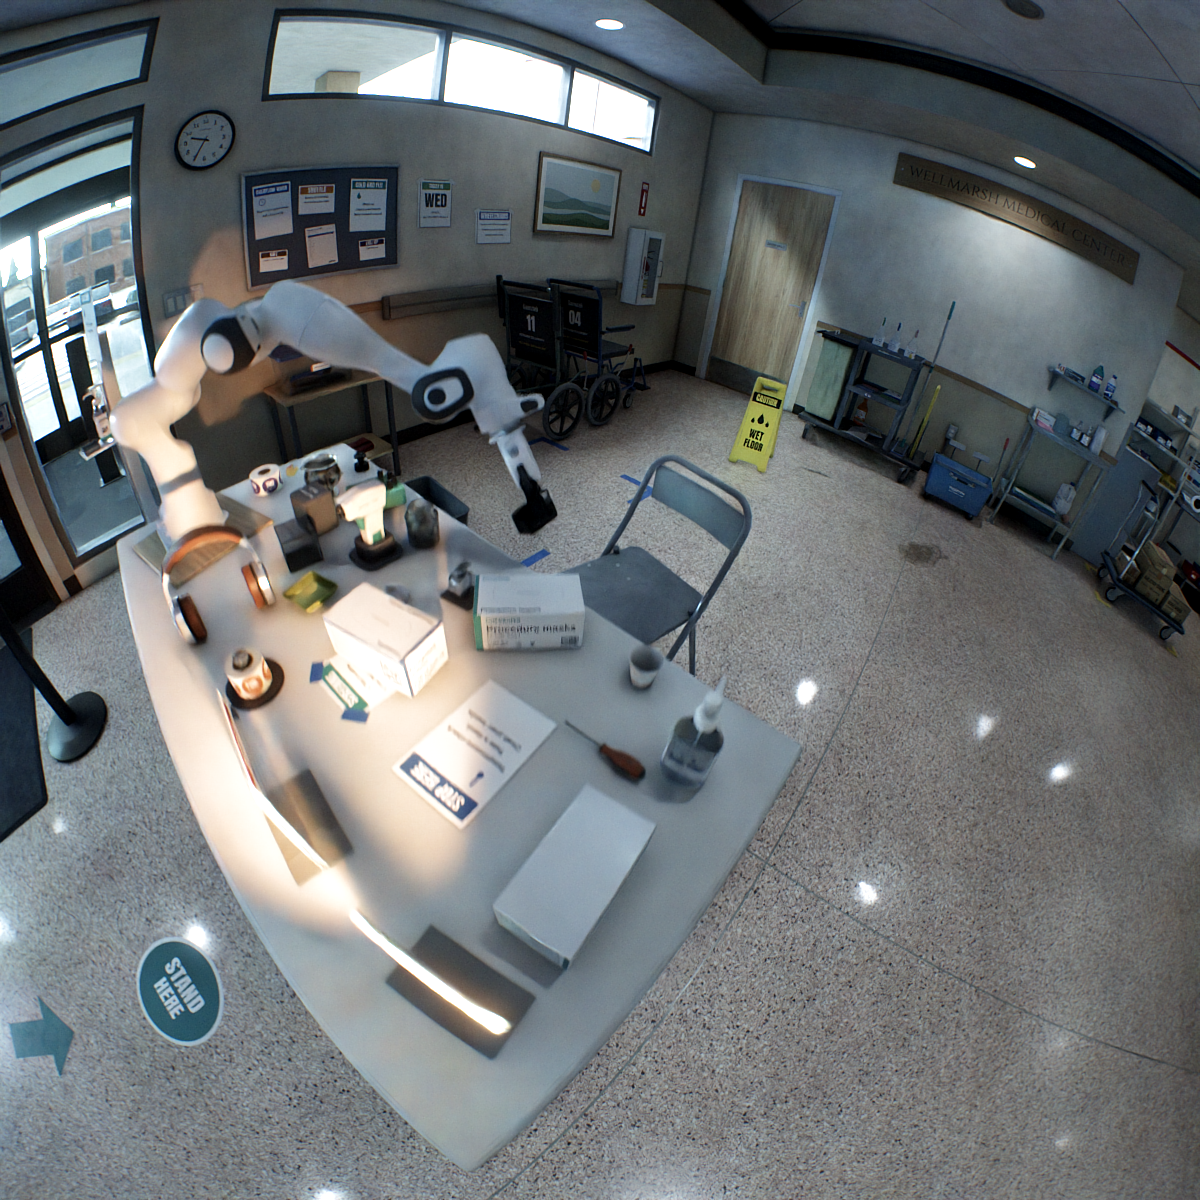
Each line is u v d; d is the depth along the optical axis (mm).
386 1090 317
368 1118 616
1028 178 2152
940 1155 516
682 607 1409
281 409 2237
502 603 796
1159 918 897
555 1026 410
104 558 1694
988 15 888
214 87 976
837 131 2936
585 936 430
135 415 652
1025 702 1855
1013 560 2939
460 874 534
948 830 1358
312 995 379
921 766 1565
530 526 943
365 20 1258
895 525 3010
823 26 1866
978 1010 863
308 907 458
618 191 3226
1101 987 780
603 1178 590
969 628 2244
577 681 799
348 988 398
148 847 951
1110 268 2066
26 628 1344
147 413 678
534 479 887
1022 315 2803
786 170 3402
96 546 1649
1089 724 1760
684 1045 872
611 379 3398
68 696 1204
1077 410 2812
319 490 982
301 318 645
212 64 874
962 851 1293
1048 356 2803
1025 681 1968
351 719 677
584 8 1598
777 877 1237
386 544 956
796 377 4373
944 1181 434
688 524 2636
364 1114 621
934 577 2580
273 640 765
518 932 461
